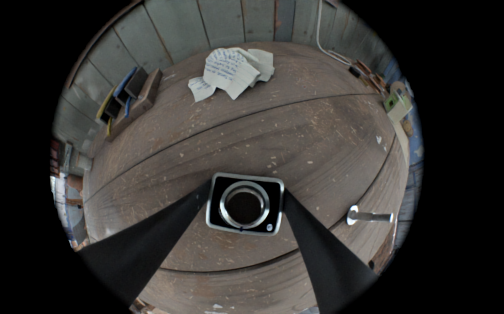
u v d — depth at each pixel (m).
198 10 0.103
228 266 0.078
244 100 0.140
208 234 0.093
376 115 0.109
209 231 0.094
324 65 0.173
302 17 0.127
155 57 0.203
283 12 0.126
